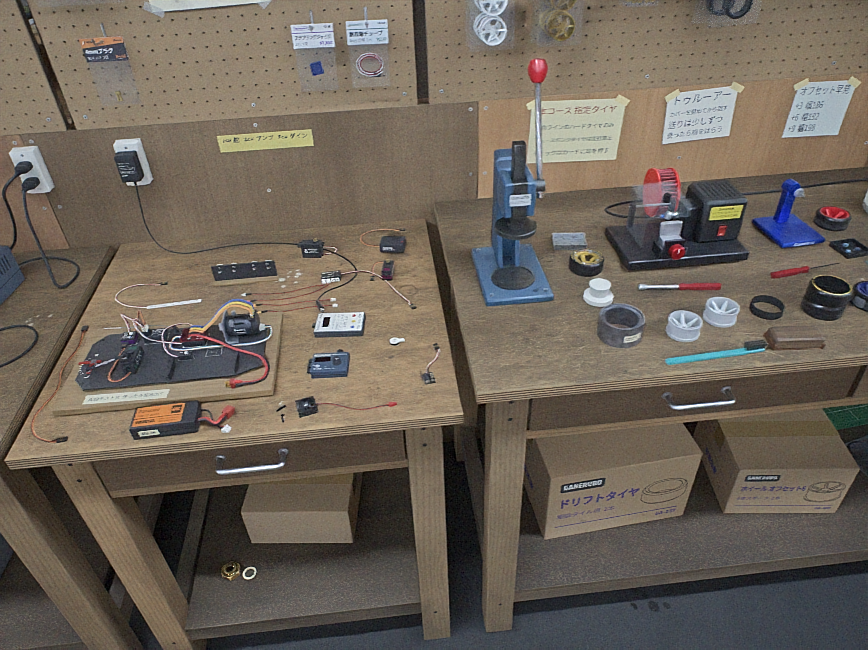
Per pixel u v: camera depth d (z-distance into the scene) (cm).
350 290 125.8
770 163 147.9
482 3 113.0
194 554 150.5
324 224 145.7
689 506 154.3
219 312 108.3
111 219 139.7
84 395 102.8
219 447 97.5
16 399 104.9
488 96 131.8
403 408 100.0
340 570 144.5
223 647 147.9
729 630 146.7
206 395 101.8
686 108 137.5
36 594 142.7
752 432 150.9
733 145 144.1
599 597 154.0
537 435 109.3
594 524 148.3
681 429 144.5
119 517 110.5
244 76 124.6
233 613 137.5
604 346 103.7
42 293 129.0
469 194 144.8
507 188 103.7
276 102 128.2
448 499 177.7
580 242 128.8
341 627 150.5
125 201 137.5
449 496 178.5
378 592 140.0
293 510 143.3
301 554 148.0
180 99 126.0
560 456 139.8
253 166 135.7
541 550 146.6
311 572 144.4
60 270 135.6
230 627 137.4
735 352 100.5
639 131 139.8
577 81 131.8
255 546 150.1
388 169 139.2
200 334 109.8
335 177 139.1
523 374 99.2
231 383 101.8
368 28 119.0
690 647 144.0
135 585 122.9
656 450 140.1
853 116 142.8
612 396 104.5
